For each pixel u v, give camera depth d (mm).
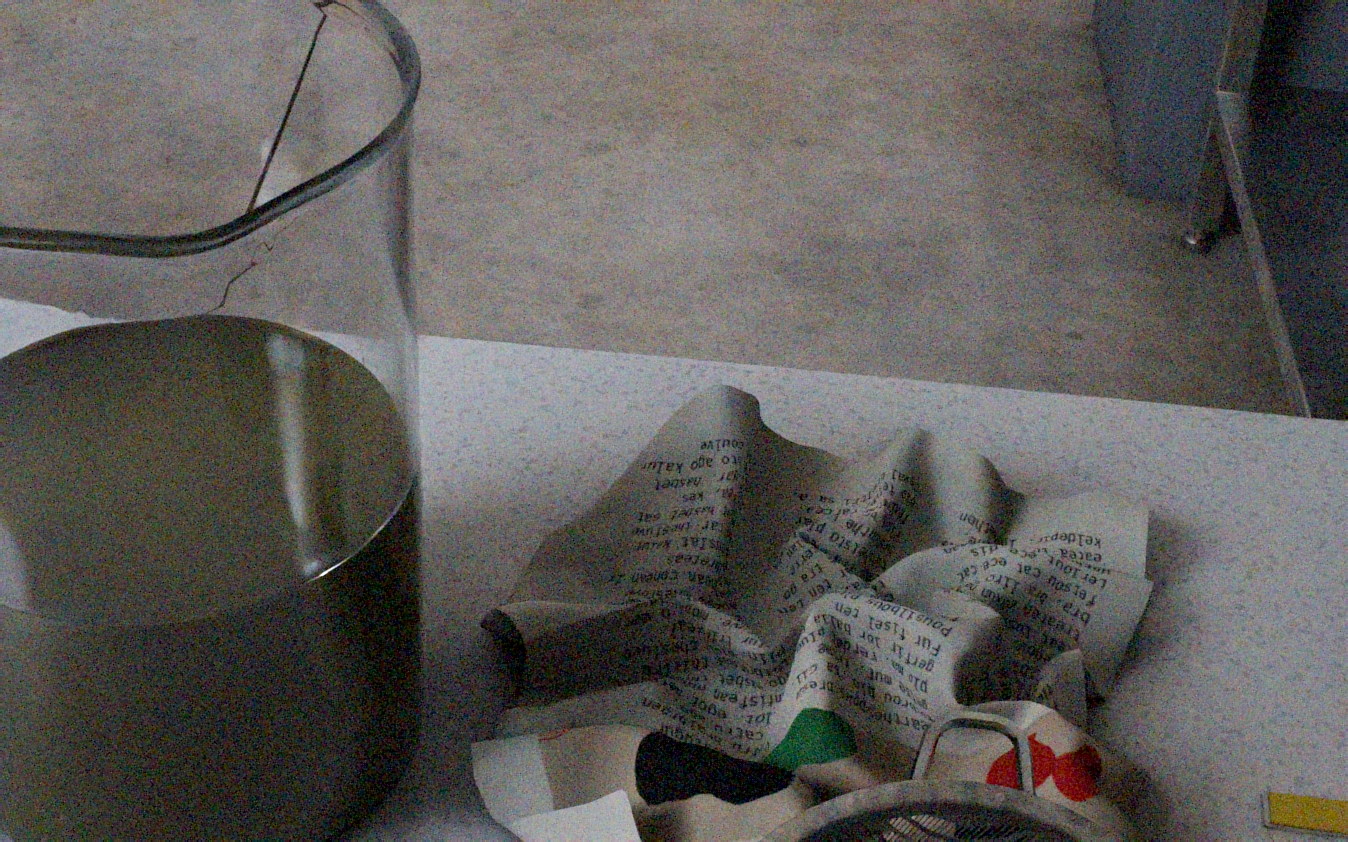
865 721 334
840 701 331
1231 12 2080
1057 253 2232
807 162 2364
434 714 351
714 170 2338
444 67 2513
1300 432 430
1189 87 2253
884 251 2215
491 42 2574
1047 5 2757
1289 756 352
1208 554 396
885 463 391
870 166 2365
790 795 307
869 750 331
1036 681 346
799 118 2450
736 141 2396
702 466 382
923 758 286
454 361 435
